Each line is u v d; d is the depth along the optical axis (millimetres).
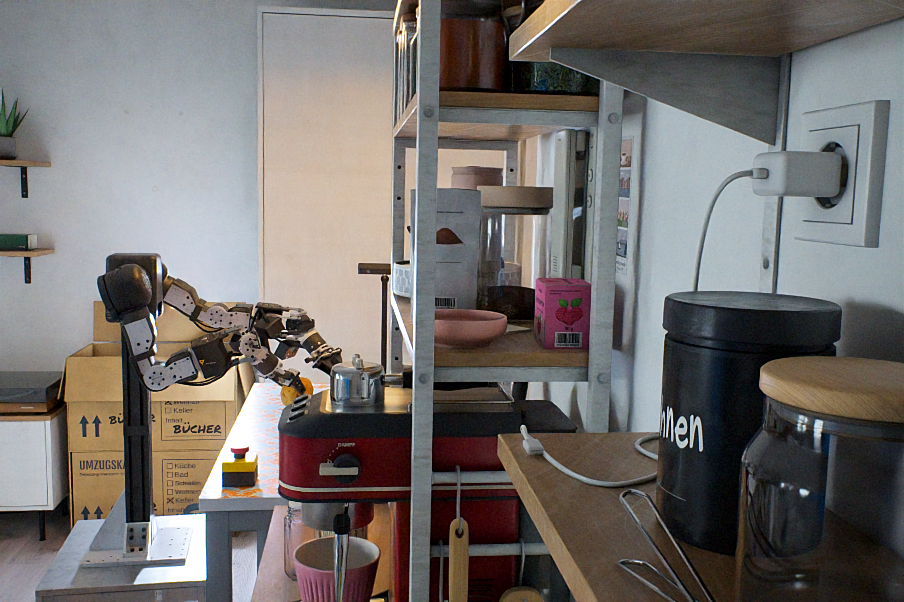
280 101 3158
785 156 504
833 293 541
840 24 489
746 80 601
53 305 3765
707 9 458
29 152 3677
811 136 549
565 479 578
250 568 3305
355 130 3201
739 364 447
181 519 2513
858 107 499
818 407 346
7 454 3420
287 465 924
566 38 553
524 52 611
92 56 3659
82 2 3628
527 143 3280
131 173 3735
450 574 902
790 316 440
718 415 455
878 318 494
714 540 462
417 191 869
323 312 3270
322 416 922
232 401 3525
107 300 2030
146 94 3702
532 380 927
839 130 517
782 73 599
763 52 588
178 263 3804
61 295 3764
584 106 898
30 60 3633
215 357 2124
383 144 3219
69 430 3466
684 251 786
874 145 487
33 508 3457
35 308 3758
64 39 3638
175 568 2191
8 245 3564
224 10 3697
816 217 542
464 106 884
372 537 1371
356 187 3227
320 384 2848
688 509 471
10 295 3740
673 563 449
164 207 3768
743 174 520
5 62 3623
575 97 896
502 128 1167
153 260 2181
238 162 3780
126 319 2060
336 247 3246
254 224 3820
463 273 1098
